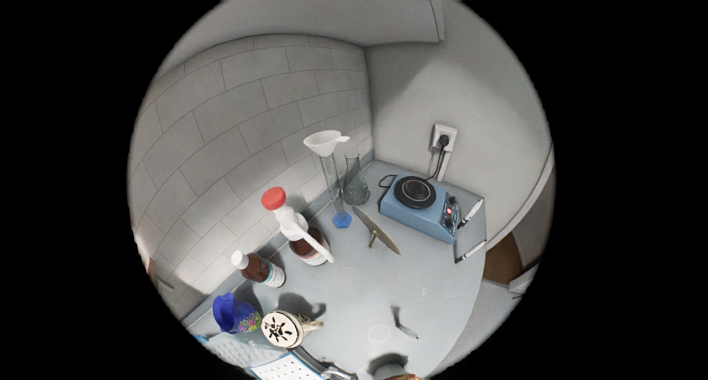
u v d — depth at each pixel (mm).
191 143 117
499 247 582
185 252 113
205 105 115
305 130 317
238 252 182
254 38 110
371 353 98
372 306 204
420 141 460
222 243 205
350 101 404
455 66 192
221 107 143
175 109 63
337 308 210
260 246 300
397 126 493
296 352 90
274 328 106
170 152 80
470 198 362
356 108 442
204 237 164
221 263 201
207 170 158
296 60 209
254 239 284
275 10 56
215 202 184
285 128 271
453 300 144
